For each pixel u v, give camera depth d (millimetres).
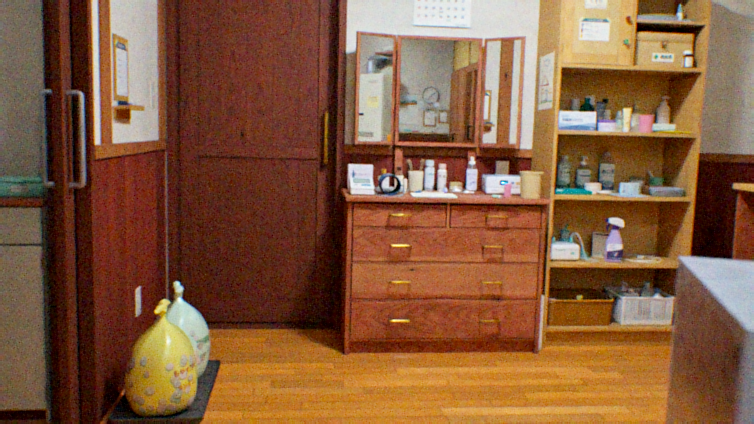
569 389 2870
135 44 2876
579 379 2991
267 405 2619
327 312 3739
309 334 3536
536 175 3220
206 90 3546
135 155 2874
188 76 3520
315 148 3628
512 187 3395
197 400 2636
